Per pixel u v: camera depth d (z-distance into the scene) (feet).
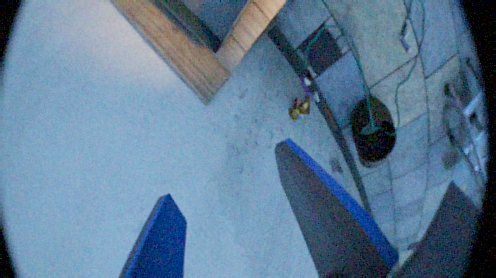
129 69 0.919
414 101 2.161
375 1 1.680
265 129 1.678
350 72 3.012
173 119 1.064
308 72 3.512
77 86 0.605
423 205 3.299
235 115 1.462
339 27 2.512
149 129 0.929
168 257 0.169
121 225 0.648
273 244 1.277
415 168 2.997
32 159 0.270
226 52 1.347
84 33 0.659
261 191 1.379
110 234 0.586
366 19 2.057
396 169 3.563
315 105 3.043
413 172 3.107
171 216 0.215
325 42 2.940
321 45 3.035
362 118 2.857
